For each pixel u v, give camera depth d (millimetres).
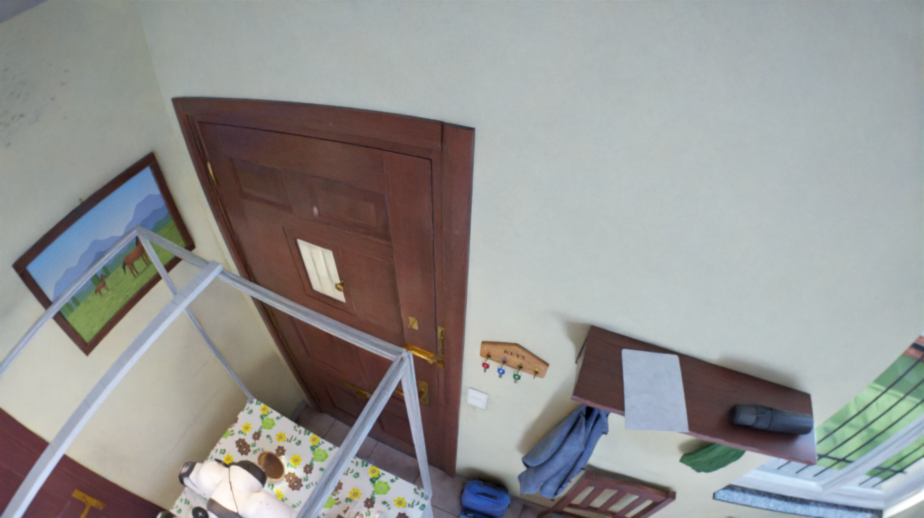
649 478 1251
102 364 1029
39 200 706
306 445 1513
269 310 1679
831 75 329
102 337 1004
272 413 1612
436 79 644
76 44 652
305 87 770
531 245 799
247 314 1767
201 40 789
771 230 527
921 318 401
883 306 455
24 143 609
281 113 829
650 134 544
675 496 1188
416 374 1419
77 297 892
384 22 604
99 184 898
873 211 391
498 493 1739
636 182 608
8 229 622
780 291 580
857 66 294
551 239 767
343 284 1214
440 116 692
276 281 1446
